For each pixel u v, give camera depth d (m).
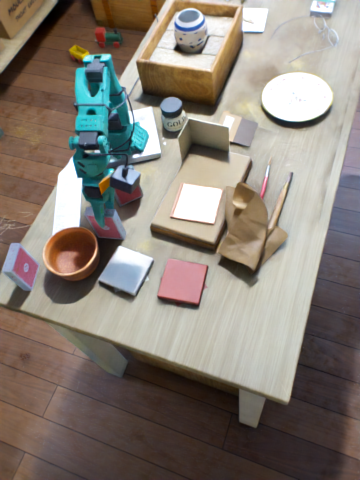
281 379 0.710
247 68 1.107
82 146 0.734
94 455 1.401
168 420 1.427
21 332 1.651
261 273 0.811
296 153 0.948
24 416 1.490
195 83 1.012
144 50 1.036
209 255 0.844
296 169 0.926
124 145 0.914
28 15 2.360
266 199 0.895
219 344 0.751
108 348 1.322
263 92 1.033
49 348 1.605
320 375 1.442
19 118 2.271
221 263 0.831
